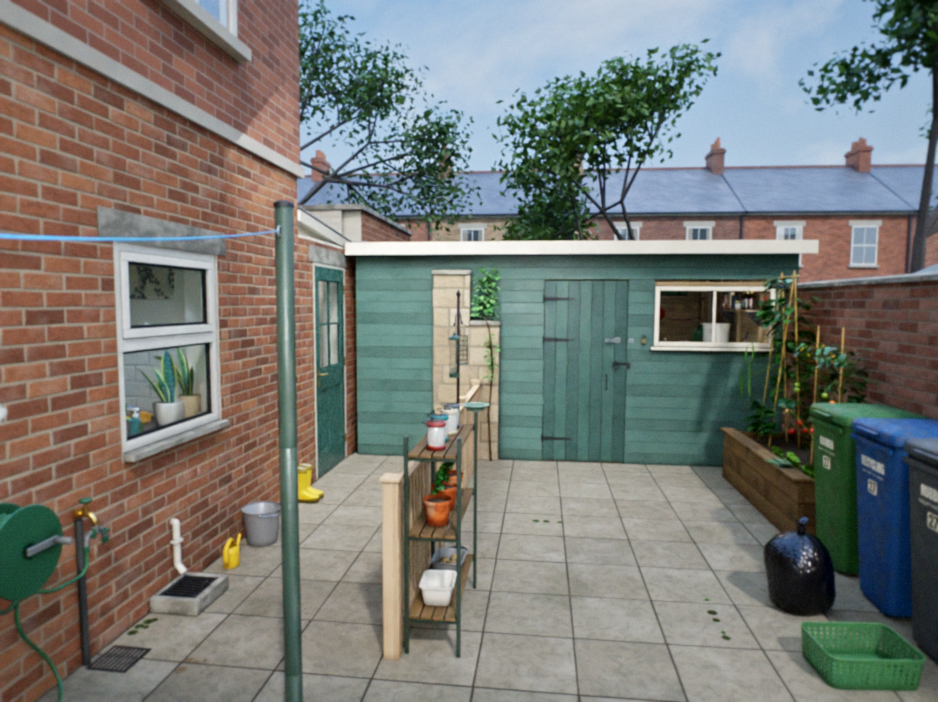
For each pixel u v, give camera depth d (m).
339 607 3.379
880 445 3.221
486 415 6.552
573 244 6.178
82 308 2.793
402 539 3.002
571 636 3.094
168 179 3.421
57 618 2.658
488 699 2.596
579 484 5.726
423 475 3.495
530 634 3.114
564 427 6.516
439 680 2.726
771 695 2.618
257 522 4.166
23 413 2.473
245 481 4.383
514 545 4.270
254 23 4.396
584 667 2.827
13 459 2.430
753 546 4.257
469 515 4.875
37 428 2.545
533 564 3.959
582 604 3.429
